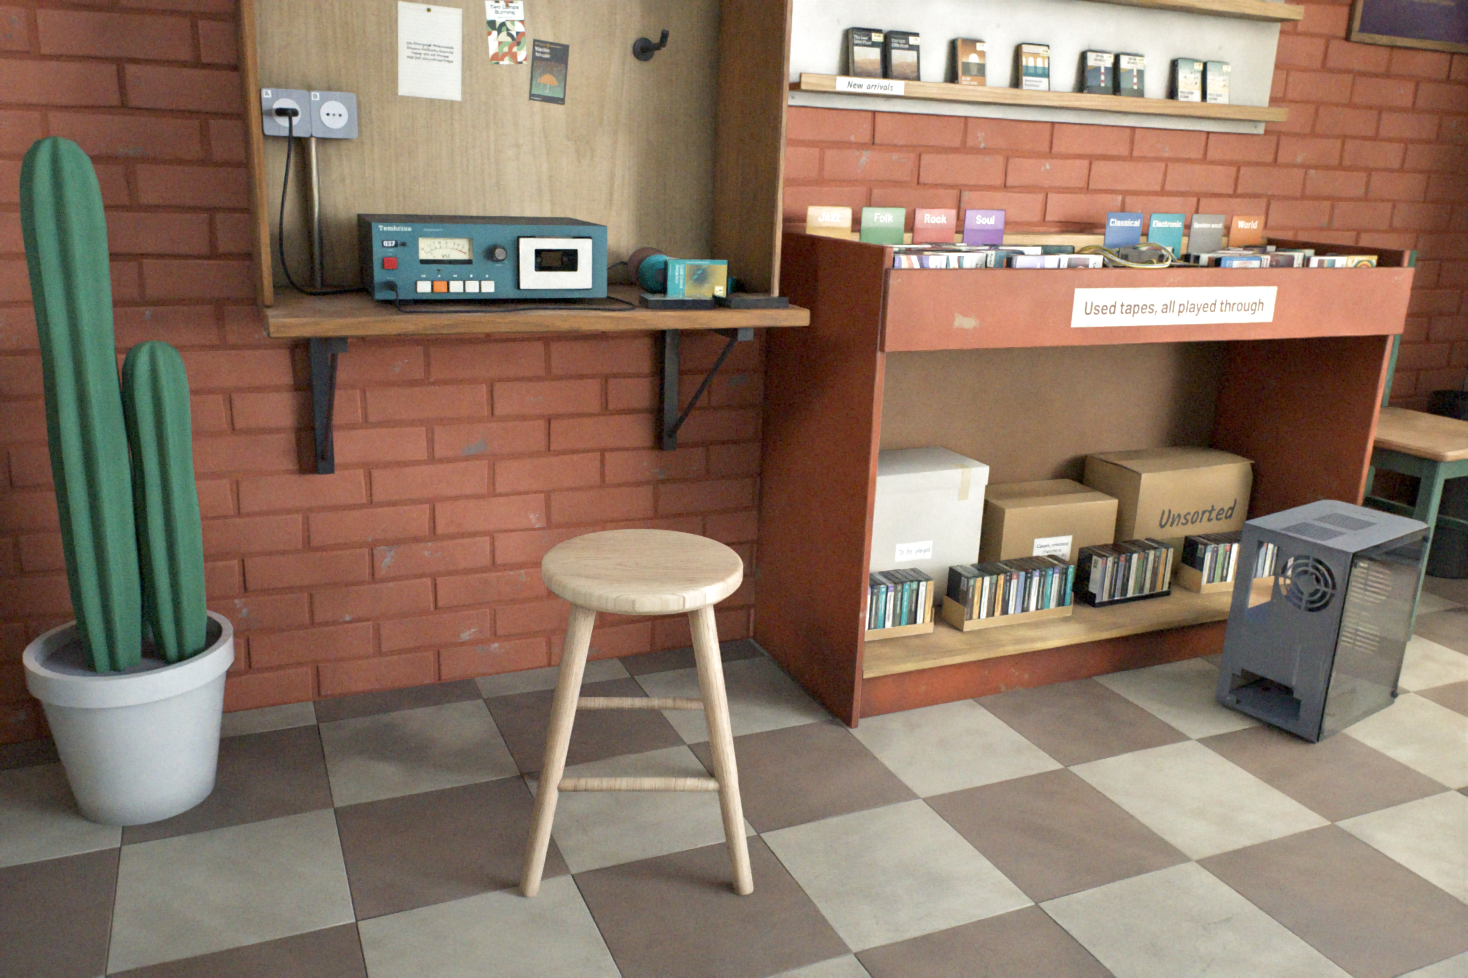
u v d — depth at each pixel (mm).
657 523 2367
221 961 1475
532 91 2023
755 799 1898
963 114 2389
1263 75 2682
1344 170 2889
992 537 2509
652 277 1988
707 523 2415
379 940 1527
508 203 2057
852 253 2007
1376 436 2647
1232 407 2851
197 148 1857
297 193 1914
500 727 2103
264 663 2115
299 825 1776
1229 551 2578
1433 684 2437
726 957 1519
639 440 2302
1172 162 2664
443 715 2138
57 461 1649
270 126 1833
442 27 1938
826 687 2219
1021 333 2043
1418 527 2205
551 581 1600
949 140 2409
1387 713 2296
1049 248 2376
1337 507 2320
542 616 2317
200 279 1909
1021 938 1580
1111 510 2566
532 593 2294
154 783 1746
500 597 2269
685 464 2357
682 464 2354
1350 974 1534
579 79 2051
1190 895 1688
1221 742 2153
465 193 2023
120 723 1684
